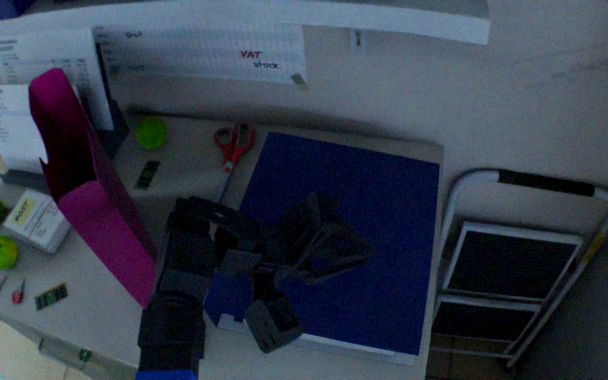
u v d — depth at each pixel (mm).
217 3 346
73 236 754
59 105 589
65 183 530
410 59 696
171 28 747
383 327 561
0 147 831
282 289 594
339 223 419
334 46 712
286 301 407
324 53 728
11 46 744
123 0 366
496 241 954
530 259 965
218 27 728
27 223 742
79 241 746
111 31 776
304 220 471
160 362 300
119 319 653
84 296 680
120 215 466
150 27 753
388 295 587
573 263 965
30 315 661
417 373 572
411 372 574
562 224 923
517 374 1360
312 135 847
